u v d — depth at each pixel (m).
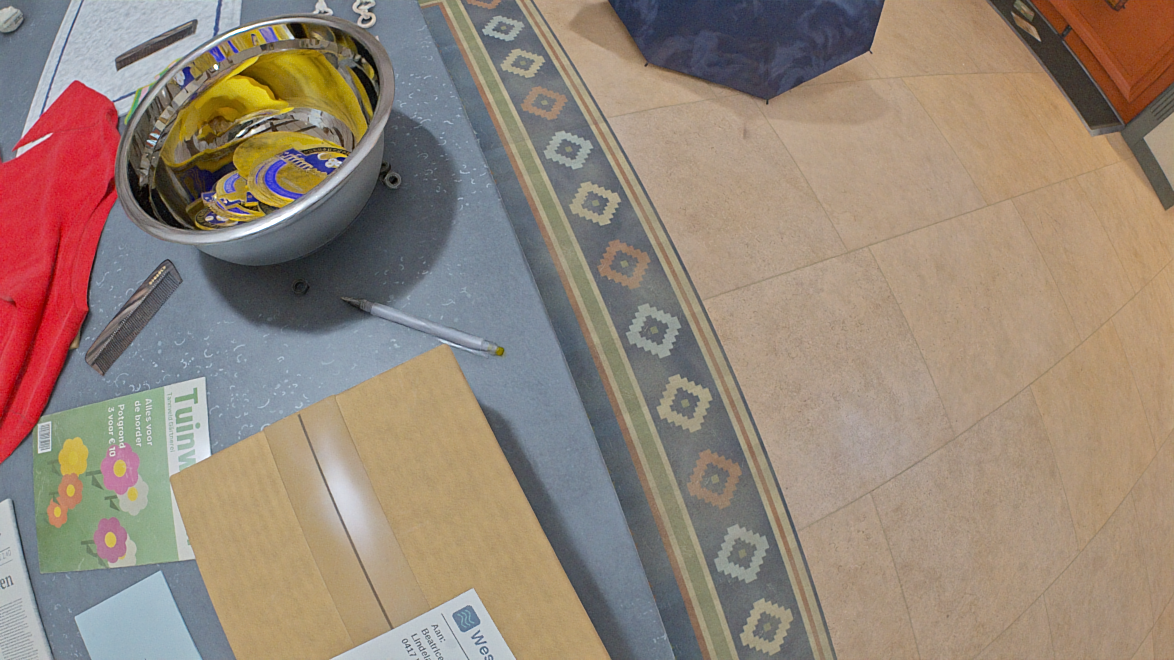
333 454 0.287
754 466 1.153
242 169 0.414
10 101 0.539
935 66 1.633
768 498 1.130
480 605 0.263
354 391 0.298
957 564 1.064
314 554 0.270
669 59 1.477
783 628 1.037
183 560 0.367
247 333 0.426
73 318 0.413
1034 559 1.049
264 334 0.425
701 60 1.442
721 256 1.322
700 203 1.371
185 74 0.376
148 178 0.363
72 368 0.415
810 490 1.139
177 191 0.406
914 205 1.396
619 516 0.383
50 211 0.447
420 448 0.289
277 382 0.413
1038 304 1.300
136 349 0.421
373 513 0.278
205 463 0.284
